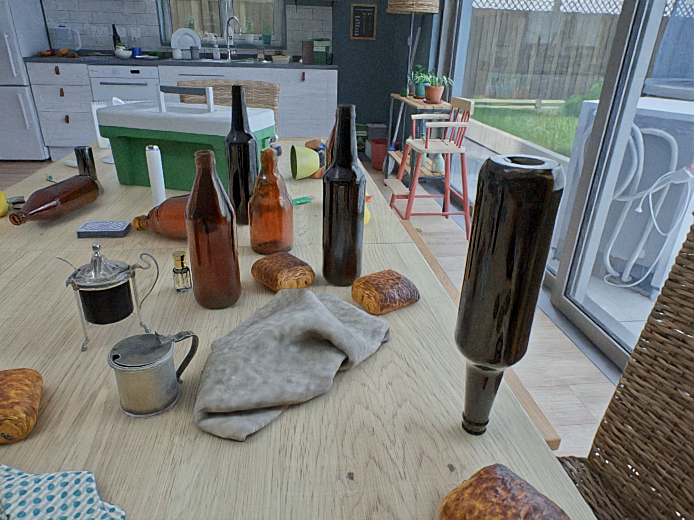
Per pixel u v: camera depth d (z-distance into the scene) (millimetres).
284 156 1669
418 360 615
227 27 4609
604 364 1849
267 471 450
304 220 1081
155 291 760
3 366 579
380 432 499
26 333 644
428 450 479
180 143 1204
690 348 668
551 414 1594
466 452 478
